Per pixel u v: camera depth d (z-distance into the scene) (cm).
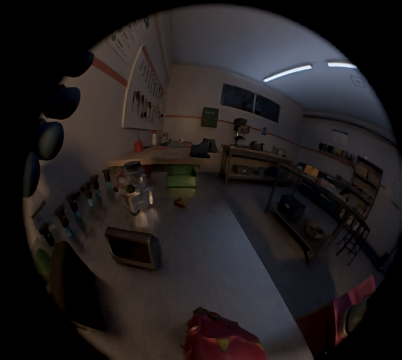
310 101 191.7
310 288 69.3
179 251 18.5
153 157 63.2
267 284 14.1
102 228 17.7
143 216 24.5
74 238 11.9
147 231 20.9
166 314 8.9
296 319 30.5
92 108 24.3
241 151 250.4
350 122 111.8
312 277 80.7
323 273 80.9
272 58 92.5
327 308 17.2
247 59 119.9
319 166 274.1
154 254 14.0
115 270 11.8
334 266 84.4
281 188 322.6
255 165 340.4
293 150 345.8
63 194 18.6
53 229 8.6
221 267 16.8
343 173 189.9
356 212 131.7
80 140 24.6
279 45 48.7
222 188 259.5
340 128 163.4
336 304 14.5
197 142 270.1
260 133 292.7
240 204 208.1
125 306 7.7
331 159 225.2
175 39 59.8
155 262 14.1
